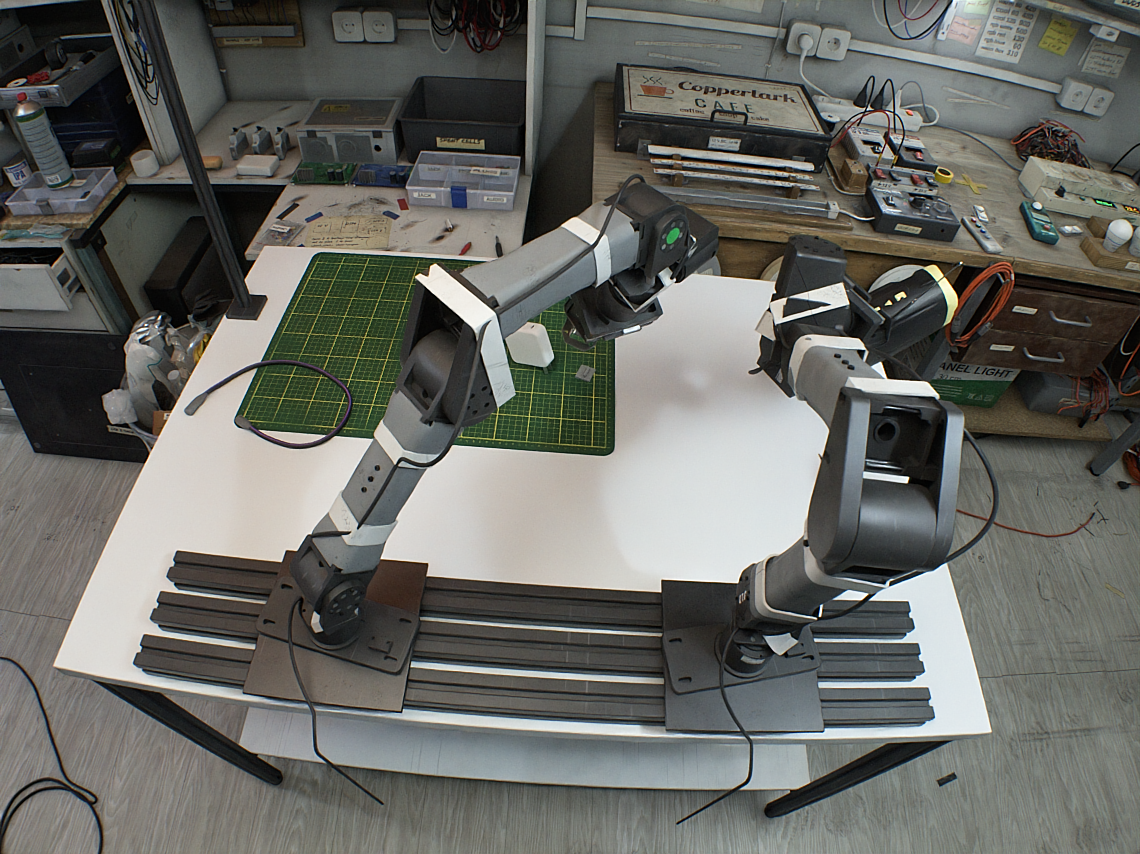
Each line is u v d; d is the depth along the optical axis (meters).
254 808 1.352
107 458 1.908
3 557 1.667
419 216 1.493
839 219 1.409
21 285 1.417
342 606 0.657
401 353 0.602
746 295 1.265
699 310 1.226
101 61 1.434
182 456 0.941
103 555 0.827
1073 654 1.699
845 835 1.395
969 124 1.834
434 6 1.609
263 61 1.768
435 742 1.285
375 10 1.635
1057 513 2.023
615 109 1.599
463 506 0.924
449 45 1.743
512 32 1.698
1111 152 1.841
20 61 1.423
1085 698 1.613
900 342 0.850
